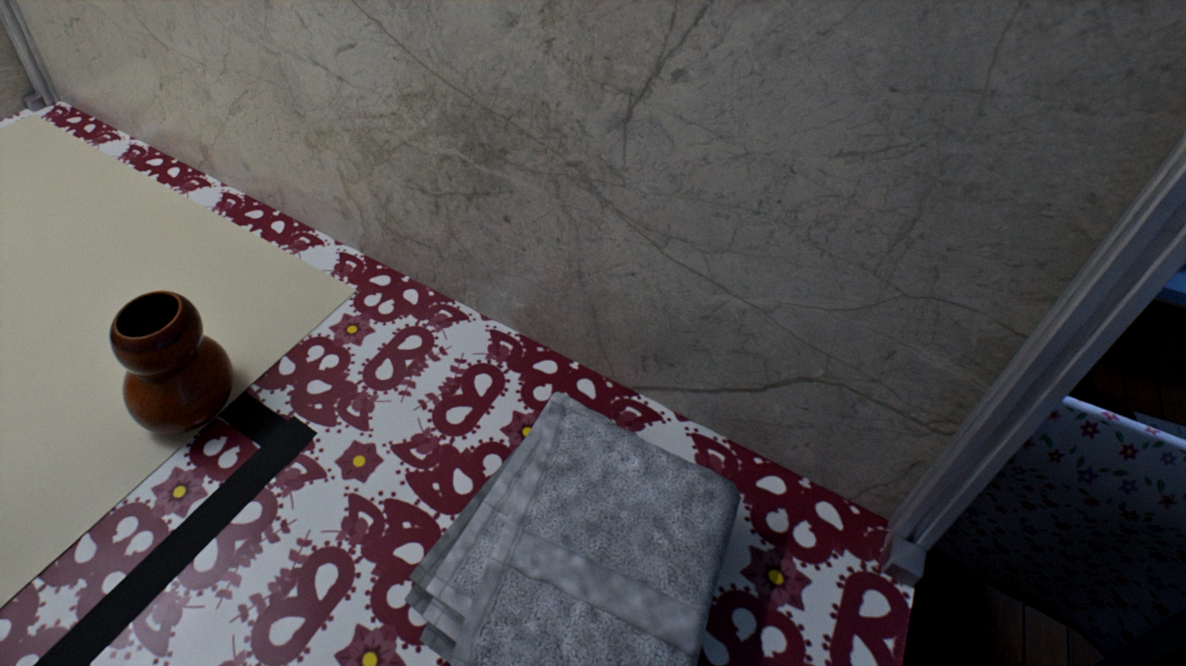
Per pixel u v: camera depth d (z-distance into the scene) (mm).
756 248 395
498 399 529
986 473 361
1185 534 802
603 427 442
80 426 518
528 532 399
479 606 368
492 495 422
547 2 390
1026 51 271
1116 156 272
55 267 663
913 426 396
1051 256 305
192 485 479
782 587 415
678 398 505
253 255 669
